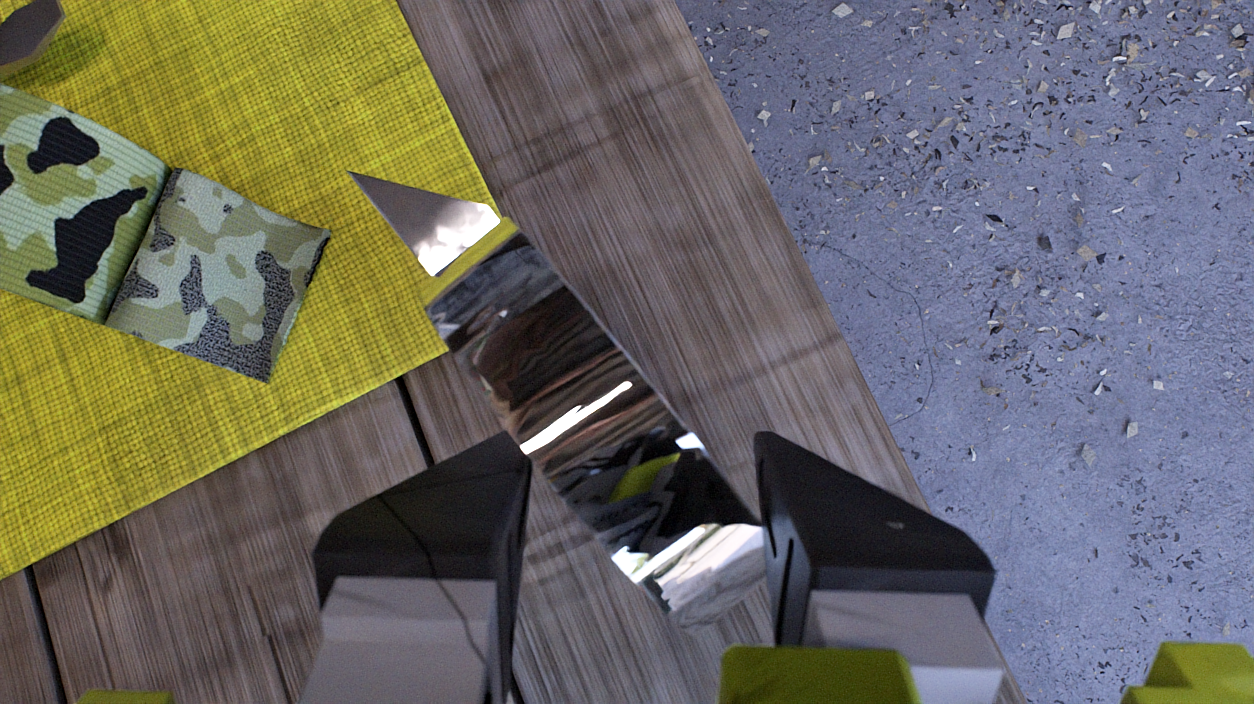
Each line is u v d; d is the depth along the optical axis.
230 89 0.296
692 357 0.263
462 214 0.260
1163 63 1.083
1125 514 0.990
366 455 0.269
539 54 0.288
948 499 1.014
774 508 0.161
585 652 0.250
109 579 0.270
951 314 1.054
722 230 0.269
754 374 0.260
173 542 0.270
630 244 0.272
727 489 0.167
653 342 0.265
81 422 0.279
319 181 0.285
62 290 0.247
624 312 0.268
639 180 0.276
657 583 0.170
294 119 0.291
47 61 0.306
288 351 0.275
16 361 0.285
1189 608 0.964
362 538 0.132
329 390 0.271
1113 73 1.086
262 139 0.291
